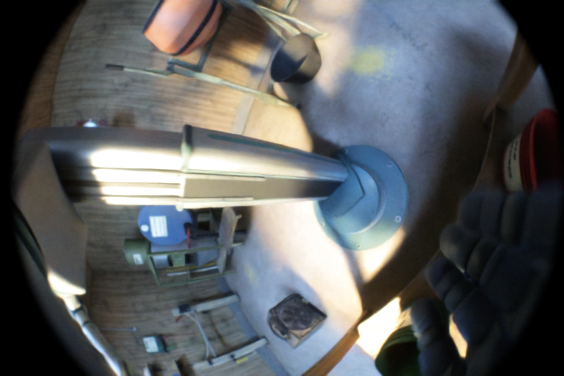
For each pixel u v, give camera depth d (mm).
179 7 320
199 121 1393
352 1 652
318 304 918
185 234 1008
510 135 130
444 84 404
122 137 172
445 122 440
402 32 482
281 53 1027
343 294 792
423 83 486
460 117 378
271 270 1311
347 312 751
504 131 150
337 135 877
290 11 1174
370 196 604
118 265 1248
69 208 92
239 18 988
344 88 826
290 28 903
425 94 491
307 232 1027
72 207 103
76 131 95
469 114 339
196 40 559
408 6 370
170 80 997
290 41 928
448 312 245
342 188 686
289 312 885
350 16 704
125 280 1240
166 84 993
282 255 1205
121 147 167
